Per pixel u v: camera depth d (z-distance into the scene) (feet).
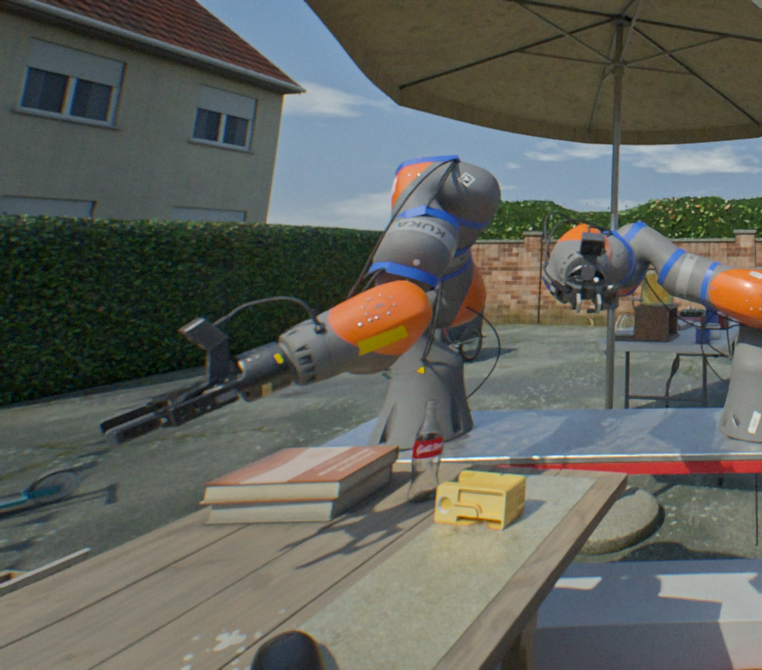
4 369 14.617
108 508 8.473
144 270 17.305
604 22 8.597
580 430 4.541
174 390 2.415
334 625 2.150
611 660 3.965
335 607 2.253
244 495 2.992
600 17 8.417
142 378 17.304
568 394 14.204
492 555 2.566
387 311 2.846
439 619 2.149
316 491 2.978
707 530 7.217
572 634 3.980
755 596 4.300
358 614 2.203
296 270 21.945
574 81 10.081
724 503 7.986
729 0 6.379
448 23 7.144
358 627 2.131
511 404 13.273
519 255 29.364
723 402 13.423
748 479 8.829
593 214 31.035
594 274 3.240
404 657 1.969
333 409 13.094
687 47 8.302
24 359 14.911
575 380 15.785
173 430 12.016
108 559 2.718
